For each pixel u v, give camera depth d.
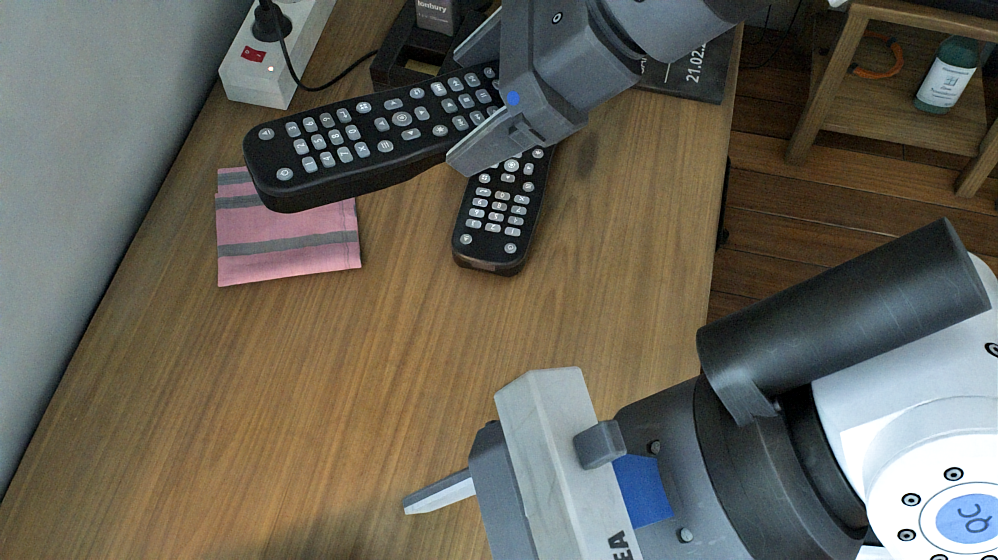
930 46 1.800
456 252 0.711
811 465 0.324
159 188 0.805
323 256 0.730
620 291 0.722
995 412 0.276
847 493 0.321
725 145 0.798
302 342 0.700
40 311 0.666
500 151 0.540
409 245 0.746
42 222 0.647
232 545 0.621
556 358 0.691
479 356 0.693
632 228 0.753
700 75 0.830
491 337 0.701
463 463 0.649
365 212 0.764
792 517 0.319
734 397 0.327
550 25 0.505
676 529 0.341
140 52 0.731
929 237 0.291
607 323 0.707
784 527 0.322
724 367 0.325
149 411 0.672
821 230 1.713
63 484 0.643
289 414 0.670
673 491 0.340
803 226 1.718
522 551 0.397
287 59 0.776
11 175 0.602
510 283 0.726
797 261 1.682
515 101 0.505
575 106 0.519
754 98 1.890
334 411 0.670
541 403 0.304
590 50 0.484
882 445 0.293
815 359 0.311
